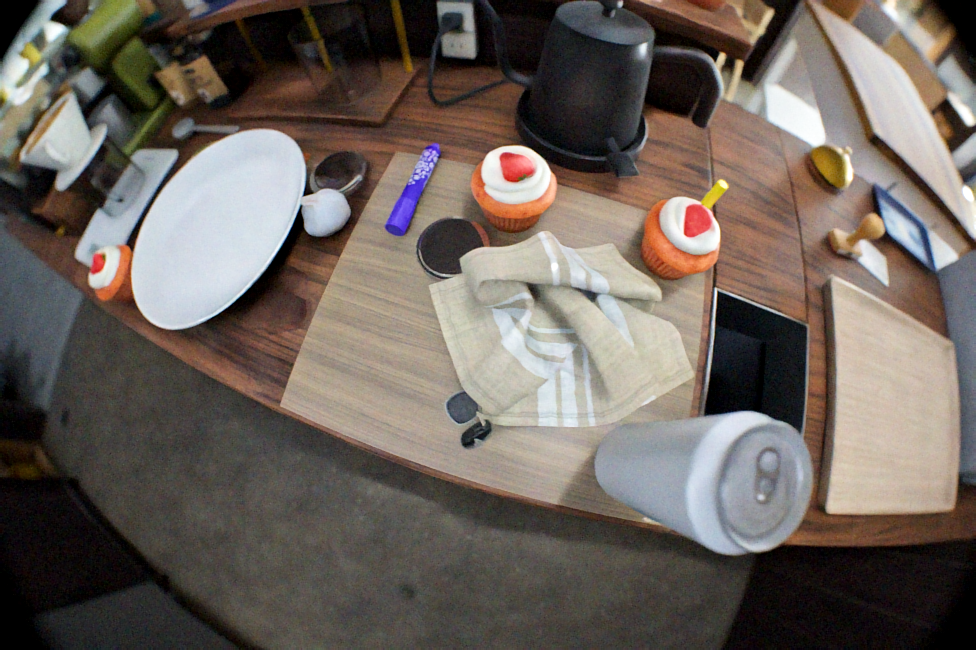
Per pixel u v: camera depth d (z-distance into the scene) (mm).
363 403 282
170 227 330
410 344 297
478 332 297
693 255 262
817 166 347
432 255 309
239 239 322
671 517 137
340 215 306
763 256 322
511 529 1021
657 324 282
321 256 325
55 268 345
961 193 358
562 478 263
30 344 1219
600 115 292
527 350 272
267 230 326
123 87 334
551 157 346
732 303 319
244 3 221
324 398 283
